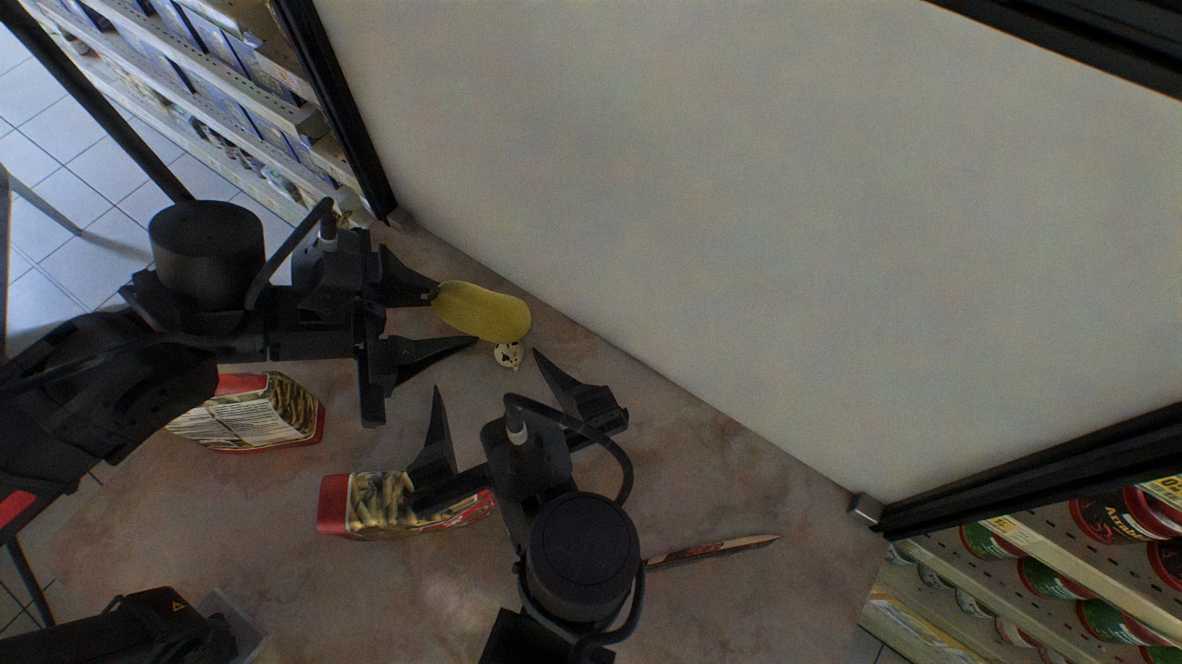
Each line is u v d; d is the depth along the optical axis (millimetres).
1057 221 332
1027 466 491
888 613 1378
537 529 324
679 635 677
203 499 738
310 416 734
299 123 1253
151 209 2032
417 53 571
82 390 339
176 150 2148
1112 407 408
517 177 639
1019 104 298
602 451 770
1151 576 710
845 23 317
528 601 319
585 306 792
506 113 561
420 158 742
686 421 789
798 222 448
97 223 2004
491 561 710
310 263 377
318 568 704
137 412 352
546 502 393
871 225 410
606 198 572
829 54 335
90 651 467
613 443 327
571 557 316
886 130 350
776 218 458
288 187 1818
